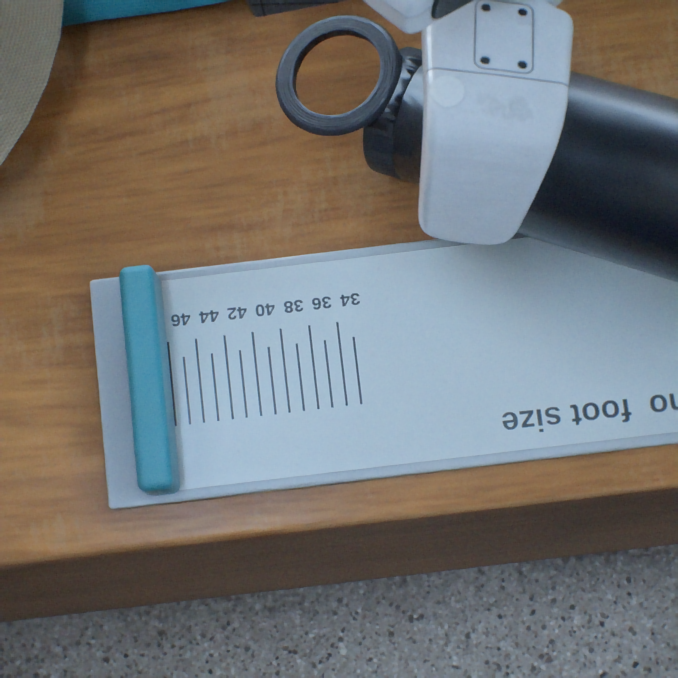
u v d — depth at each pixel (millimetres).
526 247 742
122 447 732
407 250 745
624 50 766
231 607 1454
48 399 744
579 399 728
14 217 762
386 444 727
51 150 767
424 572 1431
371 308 740
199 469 729
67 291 754
